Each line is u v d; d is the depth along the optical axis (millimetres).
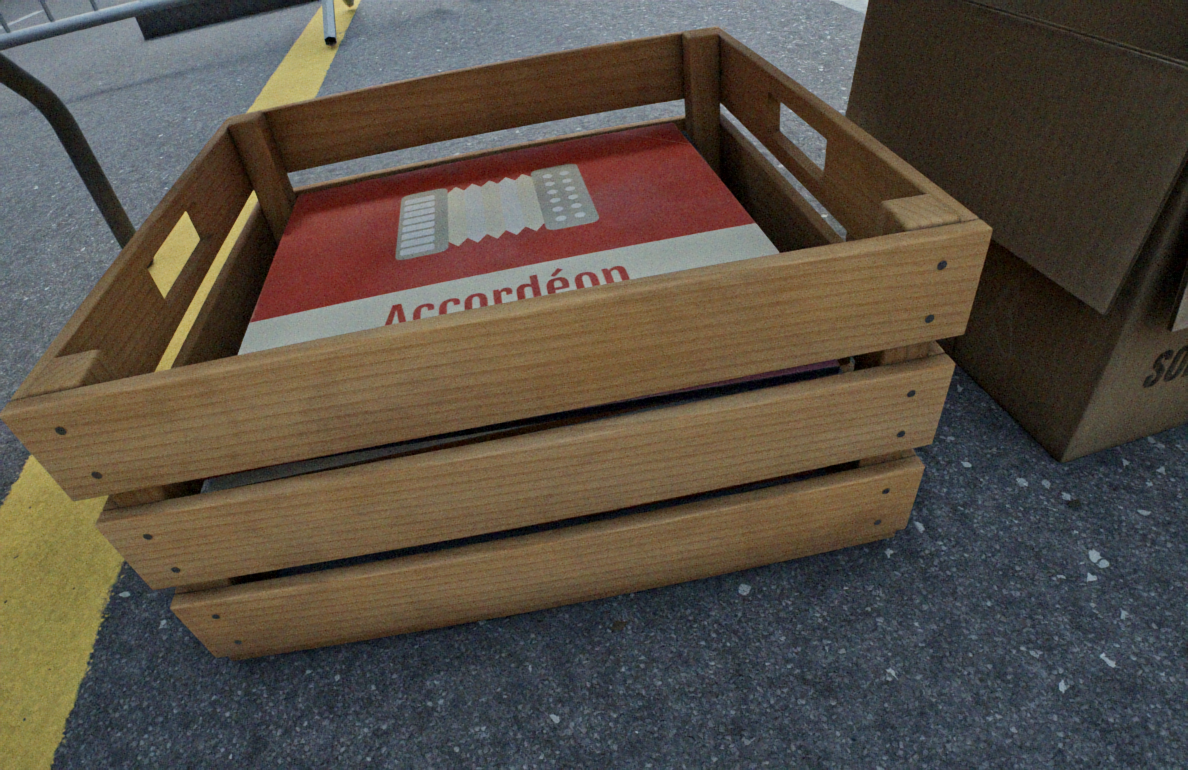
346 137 544
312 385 264
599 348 271
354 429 281
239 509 302
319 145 545
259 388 261
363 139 547
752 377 319
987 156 401
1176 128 288
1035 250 379
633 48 529
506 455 301
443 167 550
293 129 534
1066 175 350
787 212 450
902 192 304
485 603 370
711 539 360
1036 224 375
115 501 302
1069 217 353
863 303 273
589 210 456
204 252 436
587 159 523
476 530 330
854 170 345
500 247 434
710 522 350
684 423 303
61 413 256
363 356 259
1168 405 406
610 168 504
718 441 313
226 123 514
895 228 273
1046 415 420
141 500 303
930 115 443
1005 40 372
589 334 266
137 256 356
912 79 453
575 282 391
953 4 405
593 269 399
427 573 347
